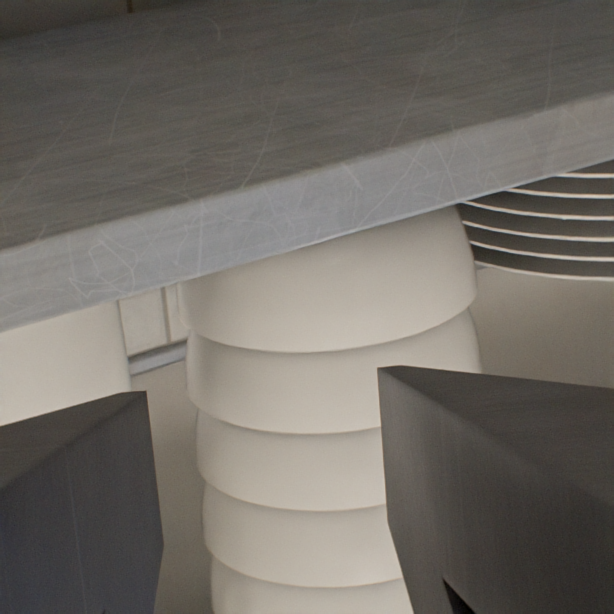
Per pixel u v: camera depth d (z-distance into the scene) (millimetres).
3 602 75
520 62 677
